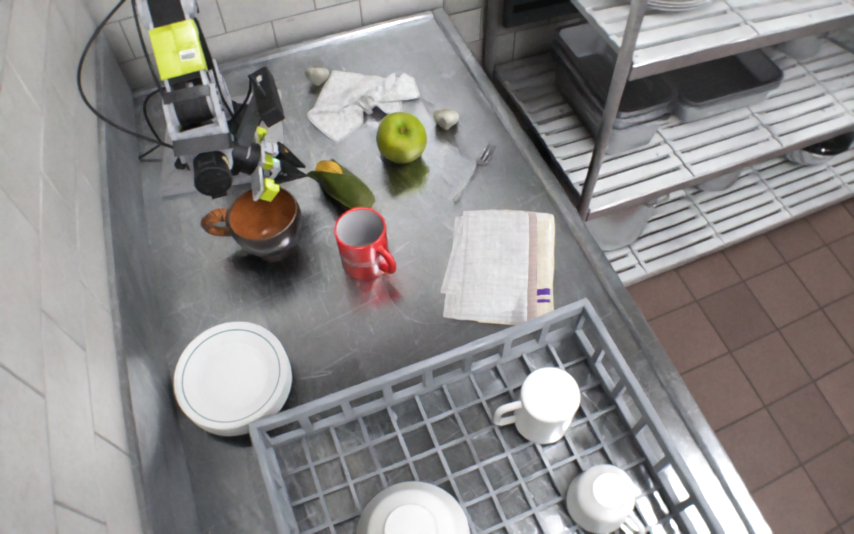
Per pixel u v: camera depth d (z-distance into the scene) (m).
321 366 0.950
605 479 0.778
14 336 0.511
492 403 0.917
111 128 1.039
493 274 1.023
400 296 1.020
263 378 0.900
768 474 1.683
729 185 1.980
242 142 0.982
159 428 0.797
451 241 1.081
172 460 0.803
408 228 1.096
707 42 1.087
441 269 1.049
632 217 1.732
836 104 1.615
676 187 1.461
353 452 0.868
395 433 0.879
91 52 1.081
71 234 0.735
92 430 0.611
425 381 0.888
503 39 1.623
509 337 0.878
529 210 1.119
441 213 1.115
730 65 1.643
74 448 0.555
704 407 1.805
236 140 0.982
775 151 1.517
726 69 1.633
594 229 1.777
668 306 2.001
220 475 0.852
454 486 0.836
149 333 0.903
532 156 1.176
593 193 1.426
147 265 1.018
